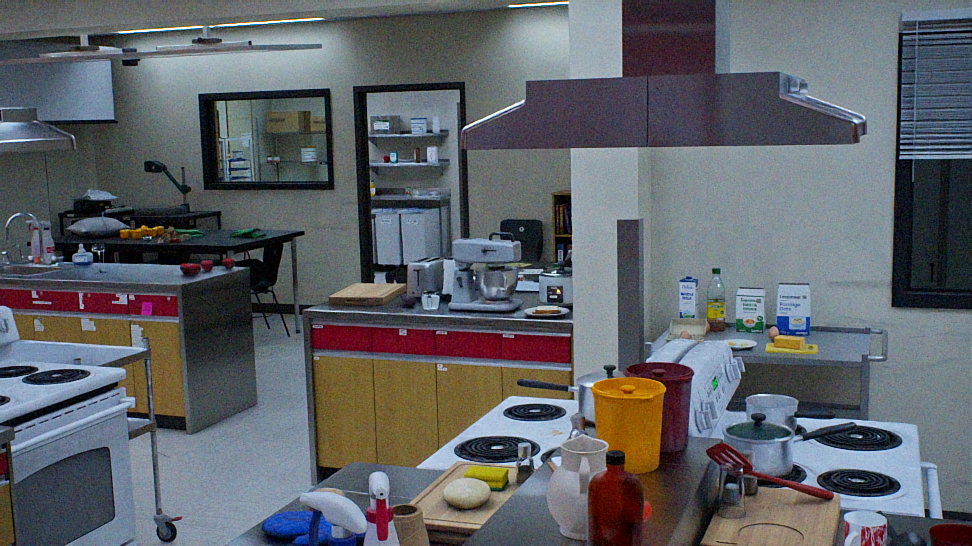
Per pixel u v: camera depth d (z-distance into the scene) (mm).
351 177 9927
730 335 4601
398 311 5193
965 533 2163
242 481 5549
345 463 5380
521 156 9316
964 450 4554
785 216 4677
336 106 9876
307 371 5355
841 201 4586
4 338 4203
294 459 5891
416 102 13318
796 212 4658
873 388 4650
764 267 4741
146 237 8734
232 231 9435
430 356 5144
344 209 10001
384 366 5221
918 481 2643
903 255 4517
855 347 4304
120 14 5746
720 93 2442
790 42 4565
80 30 6021
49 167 10338
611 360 4770
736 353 4257
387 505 1455
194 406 6421
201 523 4976
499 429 3187
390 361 5206
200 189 10532
